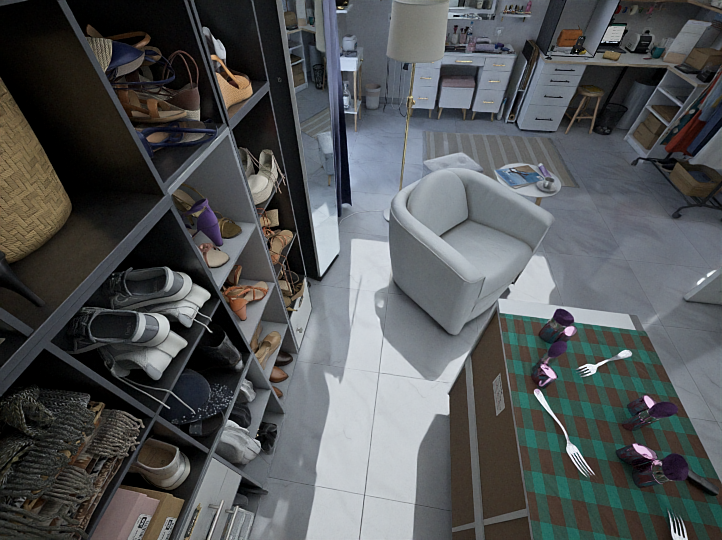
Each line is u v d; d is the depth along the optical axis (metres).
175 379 0.776
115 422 0.640
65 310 0.487
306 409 1.751
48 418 0.506
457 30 3.855
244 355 1.186
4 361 0.419
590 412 0.797
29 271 0.525
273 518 1.435
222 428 1.033
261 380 1.390
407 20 1.710
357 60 3.415
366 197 3.064
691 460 0.727
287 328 1.730
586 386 0.841
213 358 1.034
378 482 1.525
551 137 3.877
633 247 2.594
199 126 0.838
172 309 0.825
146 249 0.812
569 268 2.442
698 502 0.675
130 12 0.733
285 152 1.651
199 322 0.860
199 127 0.840
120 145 0.588
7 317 0.416
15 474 0.460
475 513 1.002
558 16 3.258
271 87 1.423
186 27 0.738
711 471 0.712
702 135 2.592
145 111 0.735
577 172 3.350
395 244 1.953
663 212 2.897
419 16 1.682
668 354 1.963
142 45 0.728
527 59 3.663
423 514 1.443
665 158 3.254
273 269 1.398
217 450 1.140
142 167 0.618
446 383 1.846
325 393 1.809
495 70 3.715
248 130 1.281
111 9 0.734
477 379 1.177
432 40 1.764
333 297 2.264
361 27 3.977
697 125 2.838
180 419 0.949
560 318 0.848
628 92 3.853
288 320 1.689
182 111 0.772
